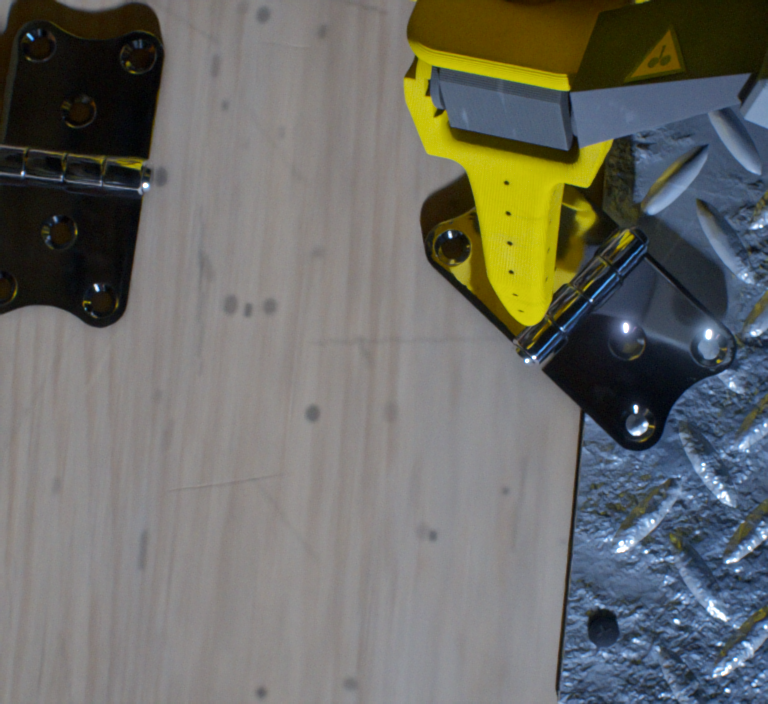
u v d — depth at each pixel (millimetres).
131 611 570
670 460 573
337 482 574
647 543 570
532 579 571
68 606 571
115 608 570
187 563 572
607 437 573
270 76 587
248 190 583
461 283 577
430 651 569
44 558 572
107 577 571
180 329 579
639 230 569
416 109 473
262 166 584
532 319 521
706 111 419
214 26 589
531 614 570
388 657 569
